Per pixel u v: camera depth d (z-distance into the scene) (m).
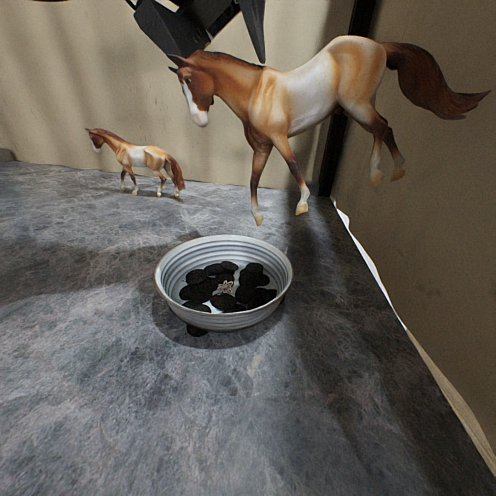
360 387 0.229
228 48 0.651
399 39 0.445
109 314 0.286
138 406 0.204
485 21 0.247
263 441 0.188
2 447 0.182
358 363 0.250
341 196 0.649
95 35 0.674
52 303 0.297
